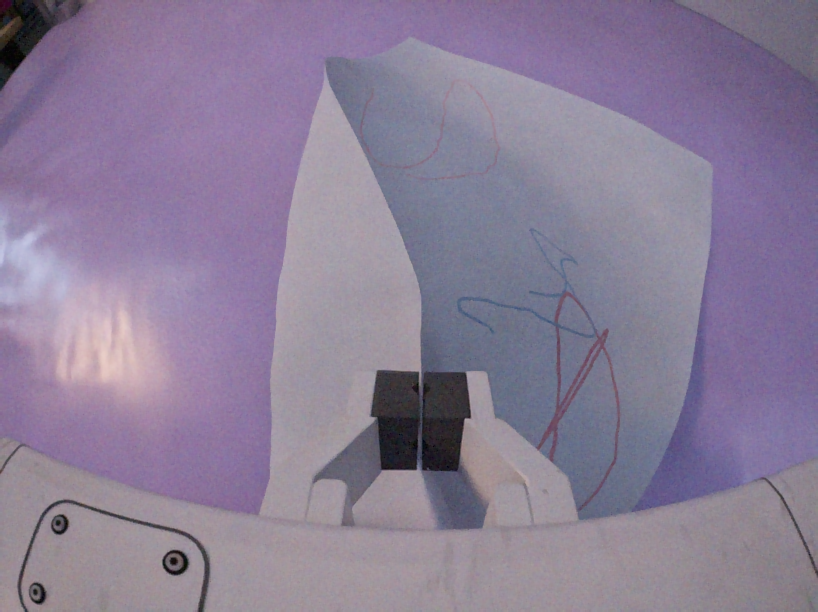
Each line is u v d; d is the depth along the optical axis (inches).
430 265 5.25
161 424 6.75
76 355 7.29
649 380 5.75
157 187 8.58
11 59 17.98
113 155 9.19
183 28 11.18
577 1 10.31
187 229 8.09
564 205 7.03
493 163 6.98
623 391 5.52
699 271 6.97
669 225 7.38
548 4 10.20
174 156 8.86
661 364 5.95
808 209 7.53
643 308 6.34
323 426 4.45
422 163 6.20
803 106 8.96
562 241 6.15
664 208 7.51
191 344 7.24
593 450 5.26
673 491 5.86
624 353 5.74
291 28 10.27
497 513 2.39
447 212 5.58
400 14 10.13
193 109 9.39
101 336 7.41
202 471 6.45
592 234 6.86
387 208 4.13
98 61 11.48
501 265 5.27
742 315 6.78
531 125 8.33
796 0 6.73
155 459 6.52
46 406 6.91
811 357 6.29
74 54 12.39
